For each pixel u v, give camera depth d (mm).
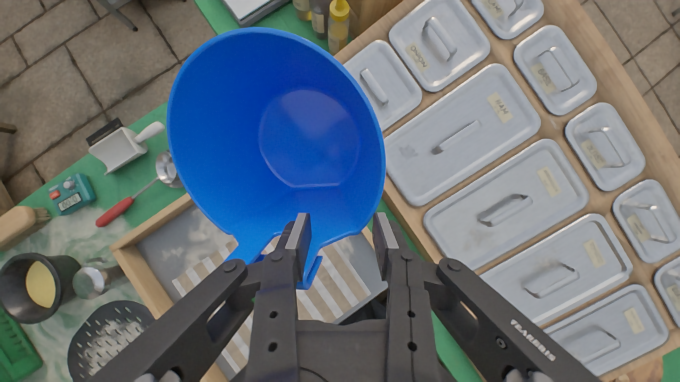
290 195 206
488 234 432
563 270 416
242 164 187
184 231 510
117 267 469
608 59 369
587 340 421
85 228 509
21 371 441
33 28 1228
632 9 1479
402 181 446
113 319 500
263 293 64
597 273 407
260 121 195
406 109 426
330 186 210
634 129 374
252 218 170
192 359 61
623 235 393
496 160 416
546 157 402
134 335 501
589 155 389
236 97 154
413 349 51
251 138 194
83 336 493
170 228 508
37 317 429
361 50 428
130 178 521
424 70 419
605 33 1452
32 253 433
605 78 373
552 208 409
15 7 1226
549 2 375
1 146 1187
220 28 550
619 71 368
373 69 434
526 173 410
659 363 569
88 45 1244
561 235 405
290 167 211
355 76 441
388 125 435
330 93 173
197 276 505
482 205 428
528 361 50
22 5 1229
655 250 386
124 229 515
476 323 77
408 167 443
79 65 1236
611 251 399
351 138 187
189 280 504
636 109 370
